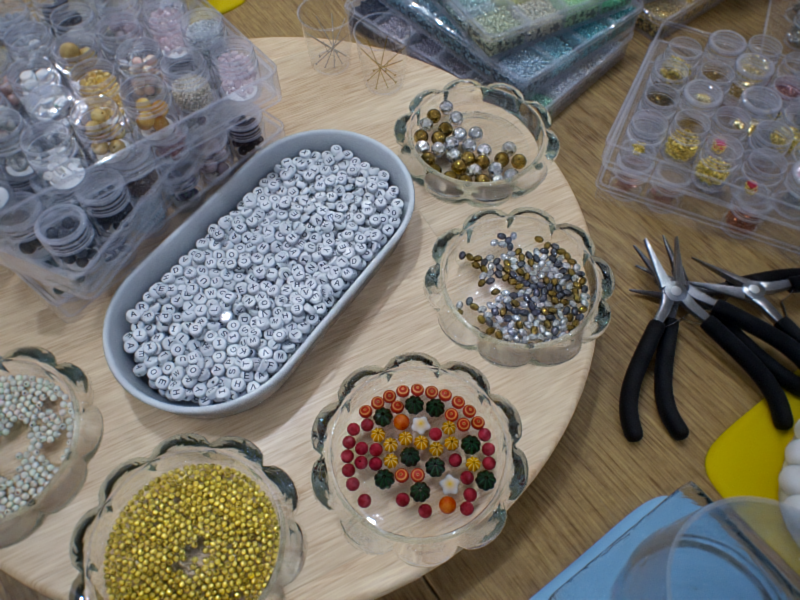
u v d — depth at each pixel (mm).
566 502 363
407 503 317
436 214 419
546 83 510
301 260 381
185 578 302
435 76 483
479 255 391
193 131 404
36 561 313
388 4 559
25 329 376
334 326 378
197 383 346
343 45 500
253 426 347
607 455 377
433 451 329
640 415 389
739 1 585
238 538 310
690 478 370
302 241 388
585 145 498
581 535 354
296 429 346
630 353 409
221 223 388
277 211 399
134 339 354
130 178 366
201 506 318
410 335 375
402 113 464
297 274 370
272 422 348
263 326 355
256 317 361
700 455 377
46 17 383
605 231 457
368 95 473
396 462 327
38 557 314
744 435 382
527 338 362
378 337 374
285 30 565
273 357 350
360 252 380
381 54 495
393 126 457
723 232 457
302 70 486
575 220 416
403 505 316
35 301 386
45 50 367
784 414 377
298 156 426
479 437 334
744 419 387
